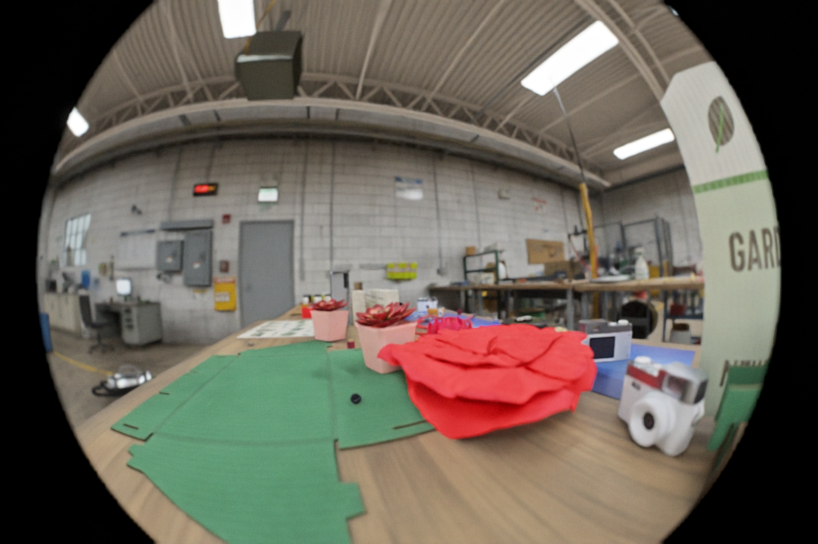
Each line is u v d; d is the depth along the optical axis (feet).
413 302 14.463
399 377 0.936
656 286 3.299
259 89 6.317
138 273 8.579
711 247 0.260
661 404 0.277
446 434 0.523
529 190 18.855
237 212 11.163
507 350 0.689
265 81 6.018
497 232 17.115
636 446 0.293
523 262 17.905
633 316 6.005
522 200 18.401
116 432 0.222
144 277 8.758
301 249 12.316
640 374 0.381
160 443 0.295
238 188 11.196
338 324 1.646
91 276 6.675
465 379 0.539
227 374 0.850
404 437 0.524
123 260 8.058
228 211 10.969
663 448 0.231
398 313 1.058
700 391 0.196
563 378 0.462
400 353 0.724
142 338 7.120
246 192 11.369
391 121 14.709
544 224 19.225
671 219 15.564
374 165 14.115
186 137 8.889
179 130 8.774
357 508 0.286
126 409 0.347
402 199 14.625
